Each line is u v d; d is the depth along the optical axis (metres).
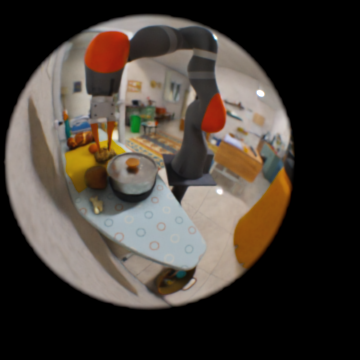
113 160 0.334
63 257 0.078
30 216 0.061
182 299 0.301
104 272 0.181
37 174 0.143
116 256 0.699
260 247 0.330
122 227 0.240
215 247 0.773
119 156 0.357
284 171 0.389
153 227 0.251
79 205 0.267
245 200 1.313
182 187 0.730
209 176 0.639
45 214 0.112
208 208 1.233
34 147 0.155
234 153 1.247
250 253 0.418
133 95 3.473
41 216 0.094
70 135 0.605
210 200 1.349
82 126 0.765
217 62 1.802
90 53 0.132
